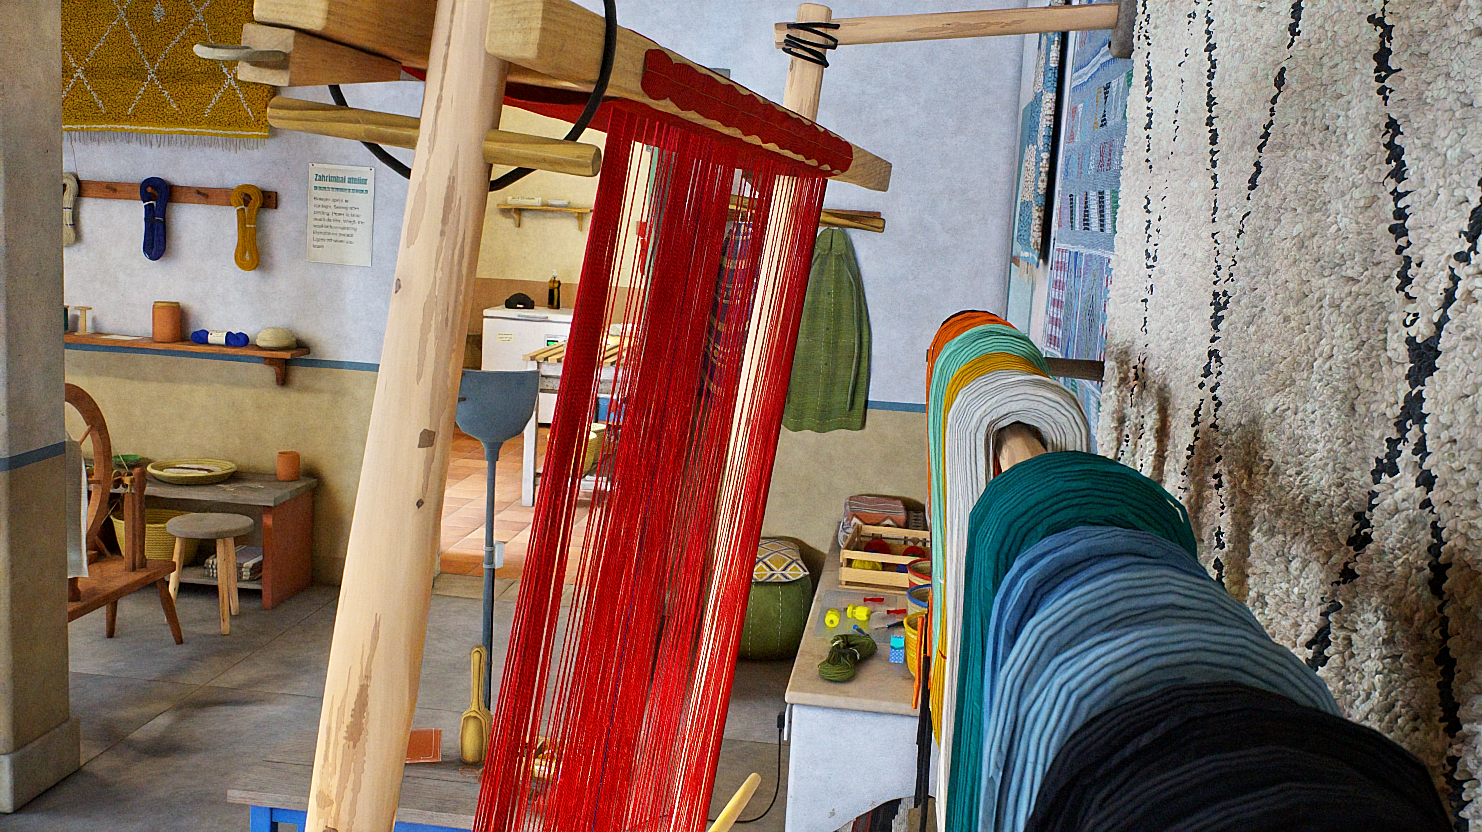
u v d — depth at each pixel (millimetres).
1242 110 1217
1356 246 853
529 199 10778
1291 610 934
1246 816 326
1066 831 384
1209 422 1230
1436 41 750
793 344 1788
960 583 1118
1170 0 1656
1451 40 742
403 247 970
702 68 1180
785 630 5526
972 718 735
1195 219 1372
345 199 5977
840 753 3847
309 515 6132
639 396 1233
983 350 1443
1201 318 1301
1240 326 1151
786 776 4452
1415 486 743
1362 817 324
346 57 953
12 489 3814
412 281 959
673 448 1365
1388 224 822
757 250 1522
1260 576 1010
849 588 4881
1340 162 908
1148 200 1746
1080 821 383
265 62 897
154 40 5907
